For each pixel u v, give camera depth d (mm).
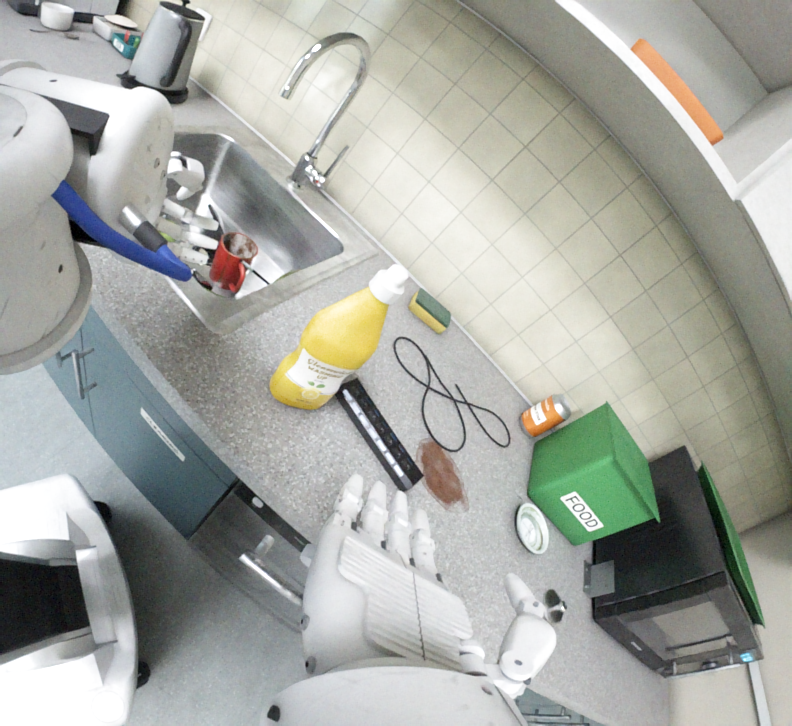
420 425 558
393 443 468
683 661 515
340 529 158
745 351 571
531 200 640
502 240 707
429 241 772
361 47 465
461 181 676
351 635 94
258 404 395
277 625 960
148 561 830
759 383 580
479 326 829
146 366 341
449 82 574
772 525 682
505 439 701
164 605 787
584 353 752
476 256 748
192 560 919
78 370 483
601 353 734
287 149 777
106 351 468
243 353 418
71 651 302
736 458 681
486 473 598
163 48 492
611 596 552
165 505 757
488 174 647
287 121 737
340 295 612
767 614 526
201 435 358
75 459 828
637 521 554
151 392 452
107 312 329
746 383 597
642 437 782
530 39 420
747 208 264
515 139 590
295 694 65
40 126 62
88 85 92
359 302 318
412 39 546
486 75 541
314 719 56
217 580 933
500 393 797
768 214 253
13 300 82
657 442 770
